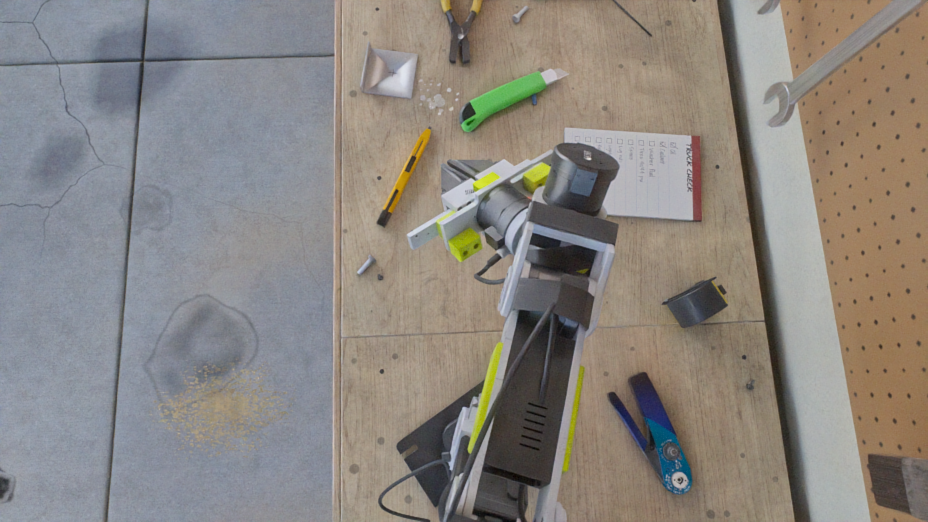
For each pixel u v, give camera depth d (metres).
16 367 1.719
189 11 1.971
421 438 0.815
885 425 0.602
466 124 0.910
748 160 0.953
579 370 0.457
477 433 0.427
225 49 1.942
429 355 0.849
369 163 0.910
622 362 0.850
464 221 0.619
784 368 0.873
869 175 0.612
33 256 1.789
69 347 1.733
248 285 1.777
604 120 0.929
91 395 1.704
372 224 0.890
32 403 1.698
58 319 1.750
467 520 0.391
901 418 0.580
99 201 1.828
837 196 0.662
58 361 1.724
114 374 1.718
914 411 0.564
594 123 0.928
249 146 1.871
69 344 1.735
